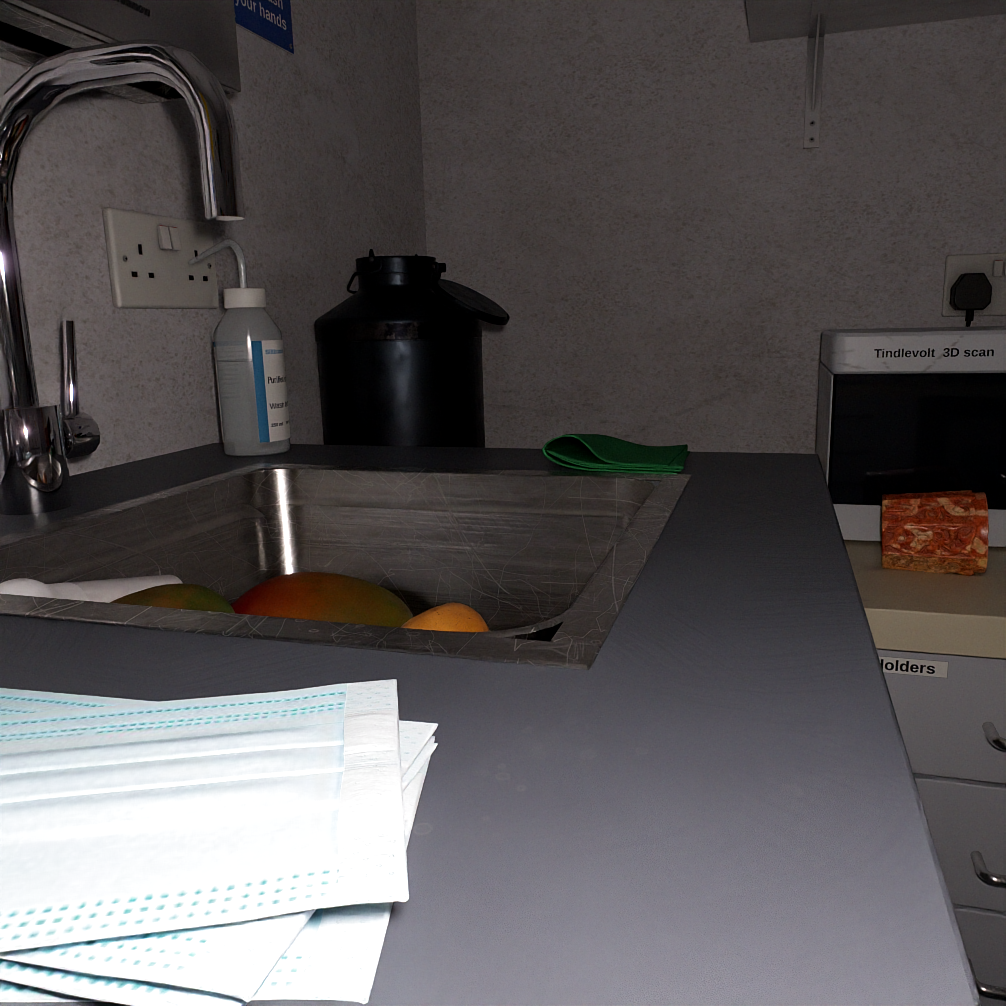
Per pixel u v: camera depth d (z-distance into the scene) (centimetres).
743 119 125.6
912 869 18.3
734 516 50.8
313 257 108.7
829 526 47.9
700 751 23.5
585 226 135.2
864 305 125.9
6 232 54.4
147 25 63.9
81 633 33.9
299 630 33.1
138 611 35.8
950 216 120.5
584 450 72.8
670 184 130.3
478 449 80.2
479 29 133.8
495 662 30.0
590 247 135.6
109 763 20.2
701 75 126.0
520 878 18.3
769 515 50.9
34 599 37.8
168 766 19.7
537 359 141.8
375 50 123.1
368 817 17.6
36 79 50.6
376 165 124.7
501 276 140.7
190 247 84.4
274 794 18.5
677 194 130.3
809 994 15.0
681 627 32.9
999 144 117.1
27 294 67.4
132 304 77.1
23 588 44.9
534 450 78.7
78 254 72.2
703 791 21.5
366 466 71.0
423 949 16.3
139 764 20.0
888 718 25.1
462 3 133.8
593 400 140.4
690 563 41.4
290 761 19.9
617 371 138.3
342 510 70.2
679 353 135.0
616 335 137.2
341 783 18.8
